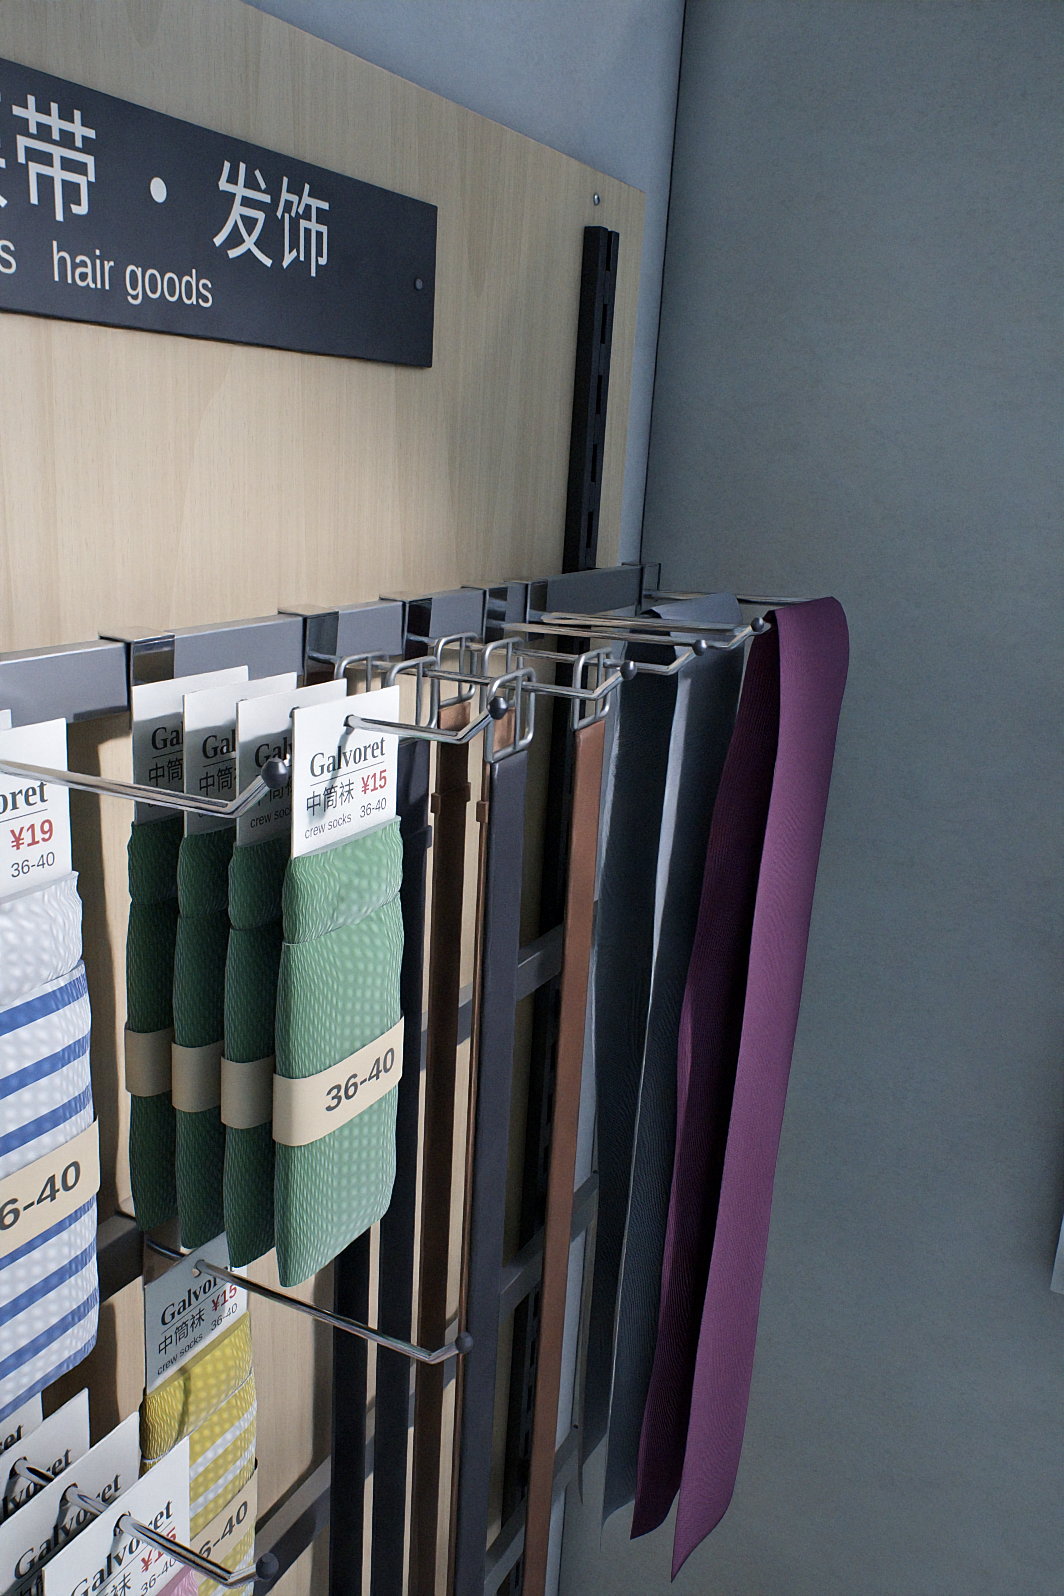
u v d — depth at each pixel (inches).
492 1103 26.43
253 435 26.44
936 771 42.85
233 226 24.66
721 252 42.65
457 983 31.36
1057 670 40.45
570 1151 30.70
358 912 21.05
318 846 20.32
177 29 22.96
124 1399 28.33
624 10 38.25
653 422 44.94
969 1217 45.58
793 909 36.41
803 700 34.12
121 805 25.00
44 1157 18.66
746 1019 35.62
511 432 35.53
